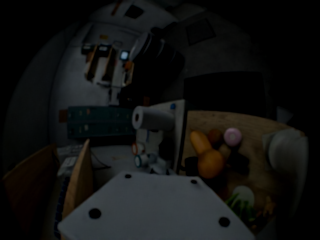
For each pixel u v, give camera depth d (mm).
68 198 104
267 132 147
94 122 1298
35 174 204
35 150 605
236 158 233
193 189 63
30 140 475
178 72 1272
